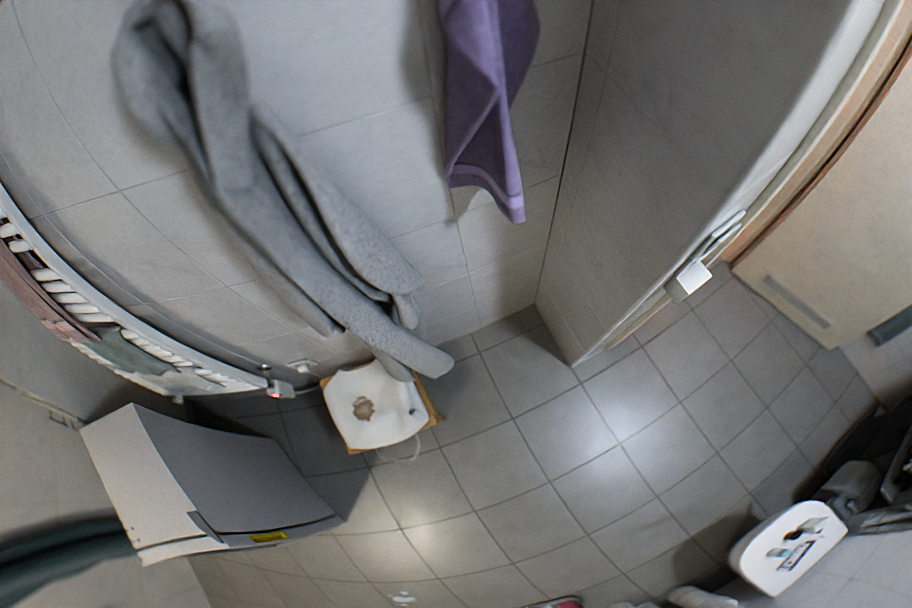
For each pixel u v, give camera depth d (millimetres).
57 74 210
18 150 175
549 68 589
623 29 499
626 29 493
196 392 635
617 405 1119
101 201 313
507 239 910
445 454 954
